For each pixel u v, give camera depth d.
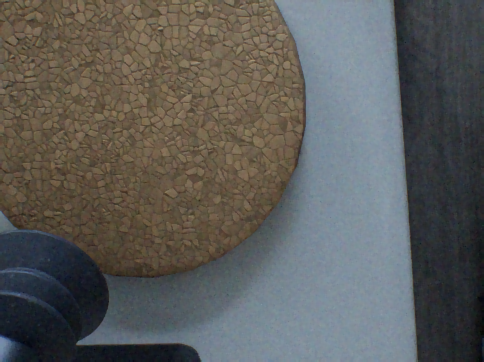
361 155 0.196
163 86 0.193
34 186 0.207
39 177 0.206
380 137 0.194
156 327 0.219
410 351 0.210
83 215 0.207
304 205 0.202
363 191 0.198
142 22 0.190
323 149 0.197
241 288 0.211
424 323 1.033
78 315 0.128
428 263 1.011
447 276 1.011
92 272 0.132
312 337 0.211
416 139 0.972
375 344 0.208
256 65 0.188
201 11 0.187
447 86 0.948
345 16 0.188
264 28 0.185
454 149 0.966
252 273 0.209
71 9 0.193
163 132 0.196
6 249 0.129
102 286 0.133
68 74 0.197
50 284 0.125
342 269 0.204
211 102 0.192
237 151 0.194
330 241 0.203
